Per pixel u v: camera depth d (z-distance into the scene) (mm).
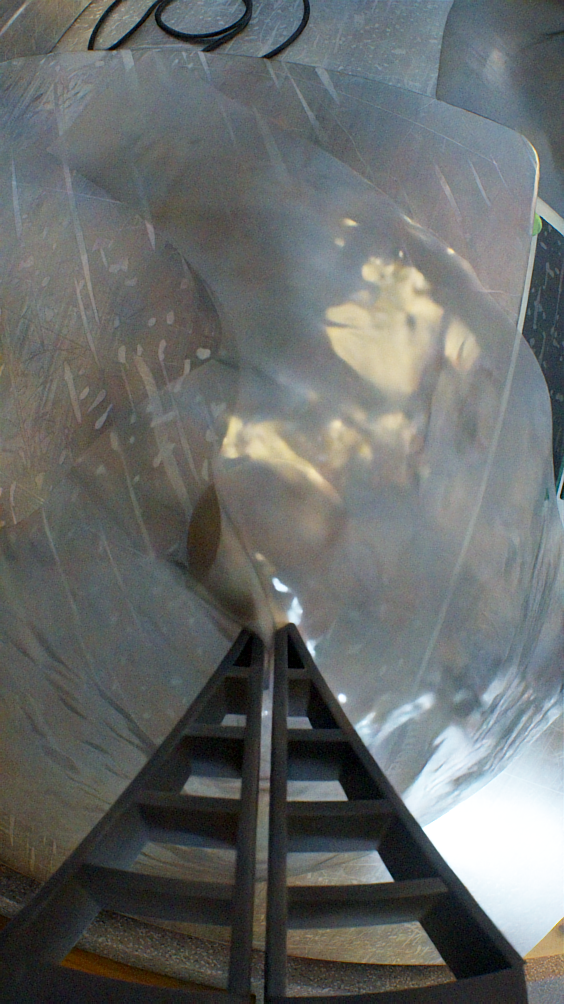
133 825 69
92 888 56
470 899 52
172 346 152
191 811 68
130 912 62
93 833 61
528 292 186
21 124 142
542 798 281
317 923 61
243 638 105
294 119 143
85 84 140
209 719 92
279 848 62
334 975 304
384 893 55
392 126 143
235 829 71
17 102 141
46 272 149
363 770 77
